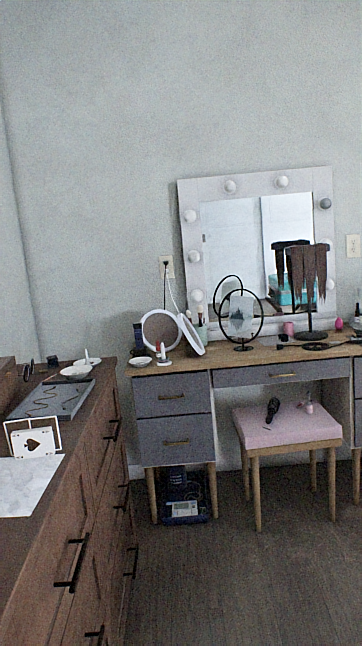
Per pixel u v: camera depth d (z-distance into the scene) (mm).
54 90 2250
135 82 2246
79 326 2484
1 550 795
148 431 2103
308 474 2539
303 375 2056
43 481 1003
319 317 2432
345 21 2197
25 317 2334
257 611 1696
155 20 2191
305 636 1575
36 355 2447
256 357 2046
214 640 1594
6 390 1453
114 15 2186
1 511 907
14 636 715
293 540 2045
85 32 2199
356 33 2208
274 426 2078
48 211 2364
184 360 2101
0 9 2176
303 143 2307
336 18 2194
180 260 2418
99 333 2491
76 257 2411
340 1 2179
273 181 2283
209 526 2193
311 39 2212
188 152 2312
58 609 935
